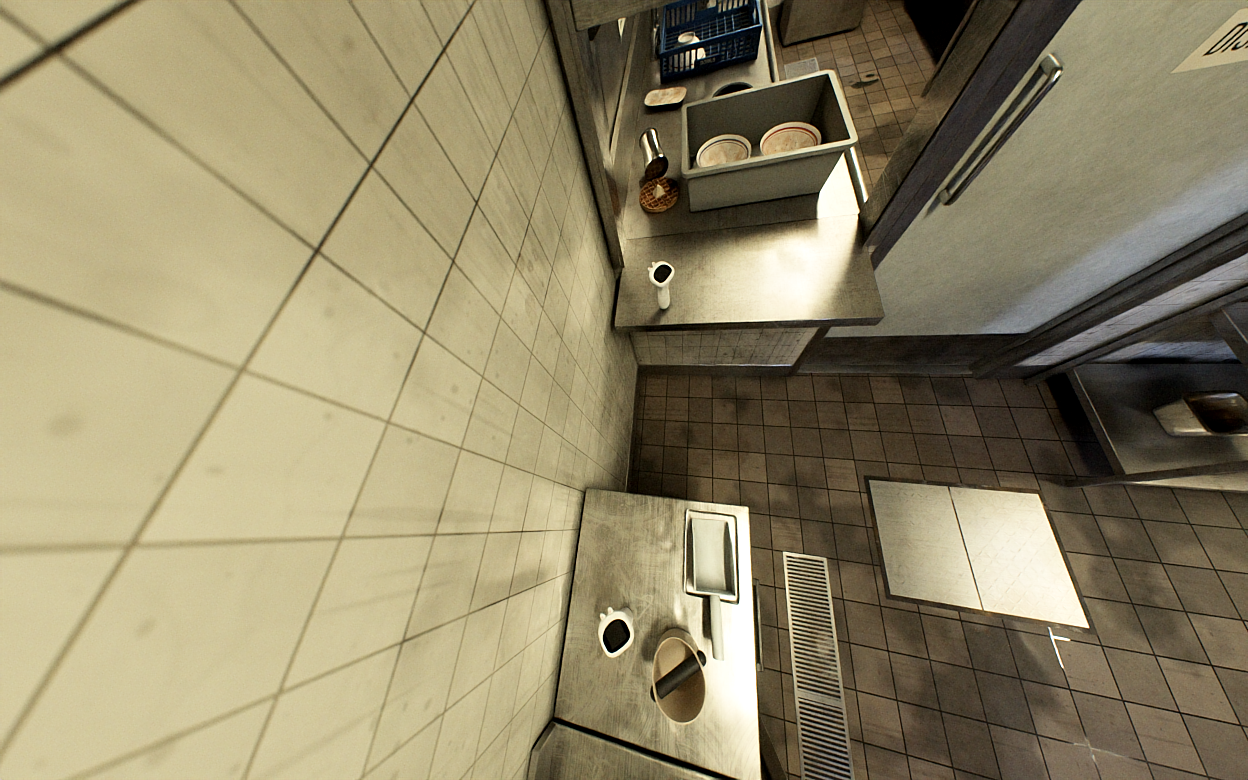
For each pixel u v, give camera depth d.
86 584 0.135
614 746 0.606
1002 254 0.904
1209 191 0.700
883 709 1.078
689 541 0.710
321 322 0.220
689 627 0.650
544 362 0.573
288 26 0.197
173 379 0.157
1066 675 1.011
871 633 1.160
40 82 0.123
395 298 0.275
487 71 0.389
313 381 0.216
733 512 0.714
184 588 0.162
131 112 0.143
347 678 0.245
